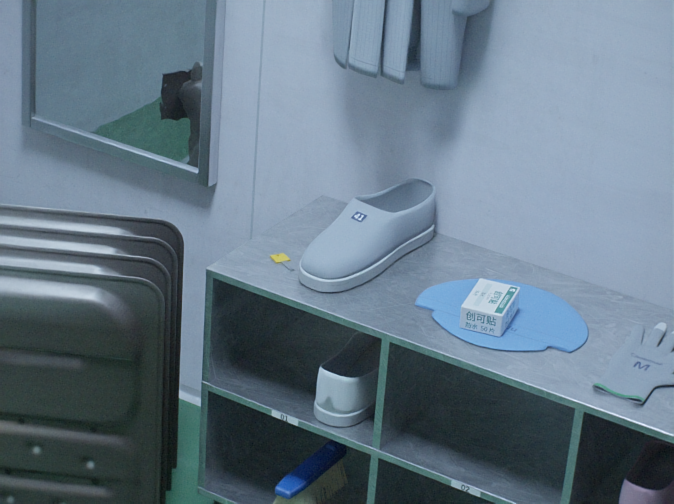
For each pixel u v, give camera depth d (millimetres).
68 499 2833
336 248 2654
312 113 2892
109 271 2732
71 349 2700
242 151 2992
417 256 2766
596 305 2667
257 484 2873
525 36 2644
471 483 2577
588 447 2493
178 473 3030
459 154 2775
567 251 2735
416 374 2673
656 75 2555
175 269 2799
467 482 2578
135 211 3163
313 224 2837
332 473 2862
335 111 2867
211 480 2865
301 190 2957
